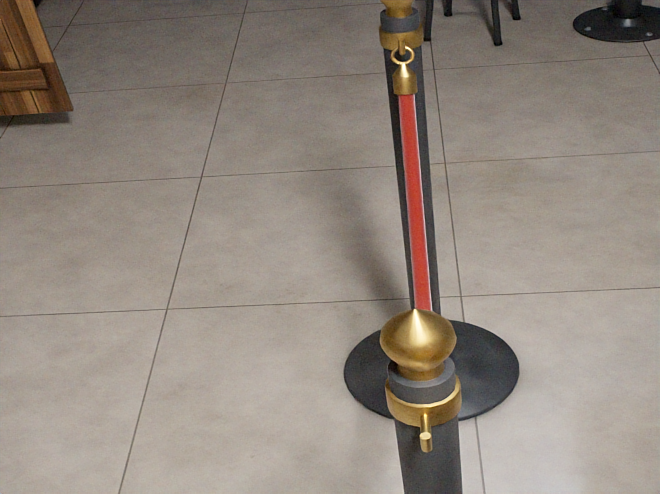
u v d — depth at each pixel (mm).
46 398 2039
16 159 2881
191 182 2684
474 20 3376
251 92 3091
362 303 2194
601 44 3134
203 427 1930
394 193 2545
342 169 2665
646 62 3005
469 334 2035
